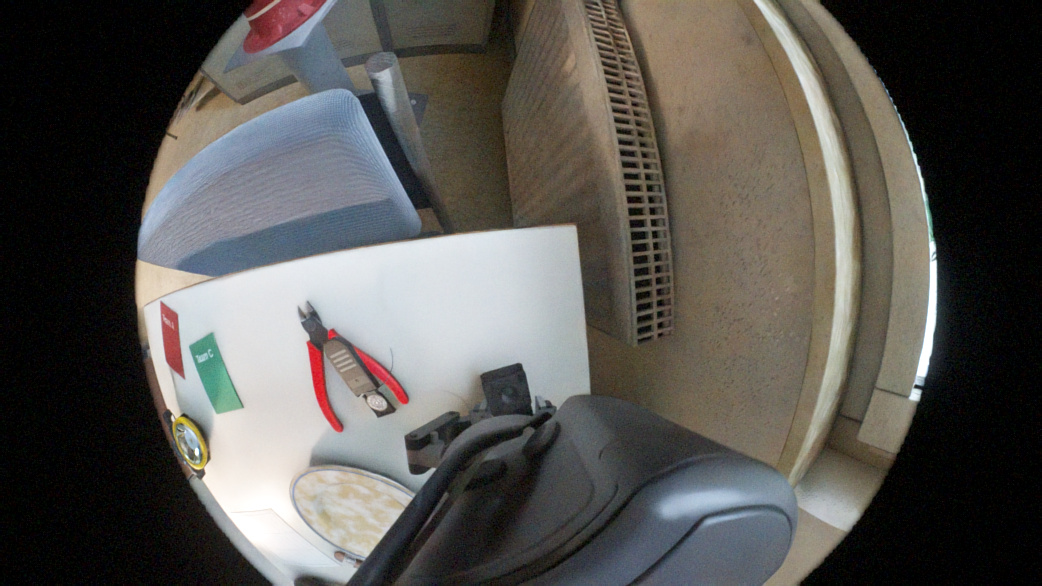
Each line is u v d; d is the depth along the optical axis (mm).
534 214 599
